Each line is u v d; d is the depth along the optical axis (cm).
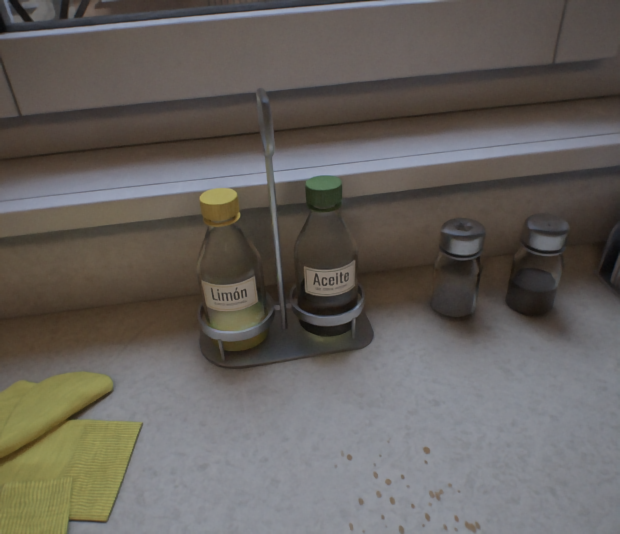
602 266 51.3
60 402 40.2
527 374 41.6
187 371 44.0
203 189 44.6
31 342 48.3
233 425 39.0
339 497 33.7
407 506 32.9
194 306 51.5
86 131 52.7
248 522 32.7
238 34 47.9
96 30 46.2
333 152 49.9
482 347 44.4
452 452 36.0
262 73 50.1
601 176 52.4
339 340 45.7
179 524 32.8
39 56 46.6
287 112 54.5
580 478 33.8
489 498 33.0
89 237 48.2
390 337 46.1
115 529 32.7
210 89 50.2
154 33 46.9
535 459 35.2
